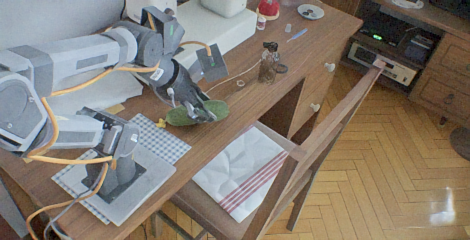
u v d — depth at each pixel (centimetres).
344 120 104.3
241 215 104.7
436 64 179.7
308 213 158.5
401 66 198.5
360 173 175.7
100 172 66.3
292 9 128.6
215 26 103.0
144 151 79.6
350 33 121.7
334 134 102.5
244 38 110.8
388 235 154.6
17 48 43.0
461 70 173.8
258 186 111.8
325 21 124.9
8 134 39.6
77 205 70.8
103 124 64.0
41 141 45.9
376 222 158.3
